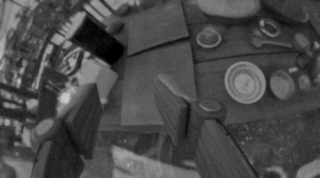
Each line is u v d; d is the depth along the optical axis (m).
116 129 0.364
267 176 0.669
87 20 0.263
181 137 0.057
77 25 0.251
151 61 0.347
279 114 0.207
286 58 0.215
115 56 0.405
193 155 0.053
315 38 0.160
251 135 0.817
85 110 0.052
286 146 0.658
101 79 0.345
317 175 0.370
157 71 0.332
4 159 1.014
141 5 0.564
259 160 0.740
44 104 0.574
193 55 0.320
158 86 0.075
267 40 0.244
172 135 0.061
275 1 0.185
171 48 0.332
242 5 0.220
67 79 0.516
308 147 0.536
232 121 0.251
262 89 0.218
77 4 1.099
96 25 0.299
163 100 0.069
